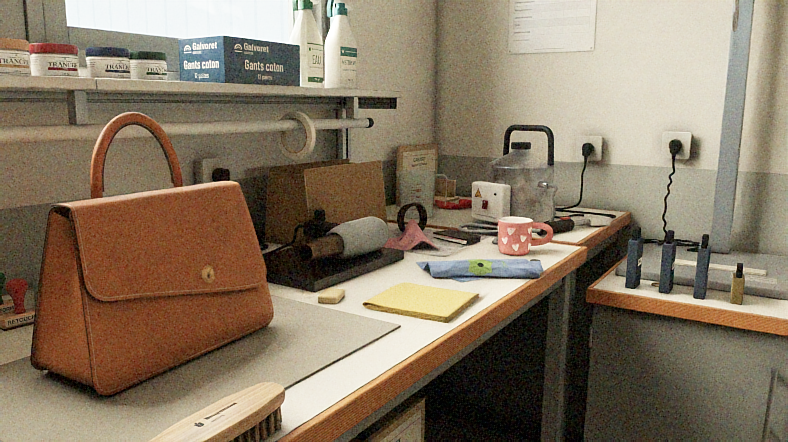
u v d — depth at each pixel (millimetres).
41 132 922
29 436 598
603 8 1921
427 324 934
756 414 1327
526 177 1670
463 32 2194
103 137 745
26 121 1078
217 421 560
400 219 1579
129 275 702
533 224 1393
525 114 2113
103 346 673
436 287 1100
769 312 1295
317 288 1095
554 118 2059
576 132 2026
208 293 806
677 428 1425
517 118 2131
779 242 1749
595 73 1964
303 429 626
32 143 1091
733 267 1563
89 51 997
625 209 1975
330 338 864
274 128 1341
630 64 1902
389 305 991
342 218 1515
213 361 783
